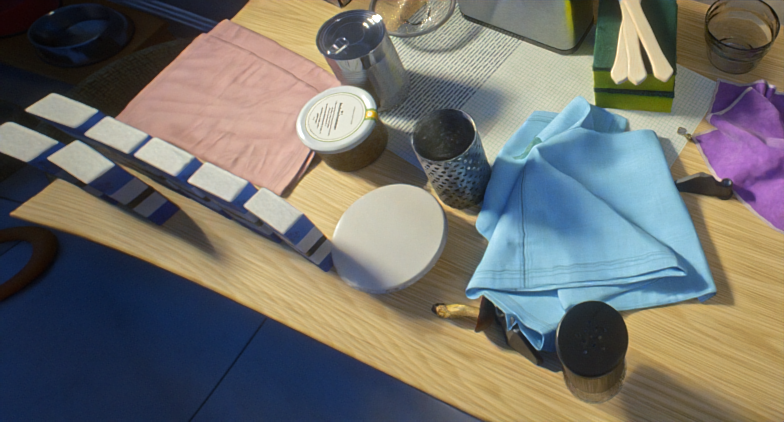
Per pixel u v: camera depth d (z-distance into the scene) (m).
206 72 0.812
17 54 1.620
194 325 1.372
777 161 0.682
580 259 0.649
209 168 0.613
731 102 0.777
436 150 0.693
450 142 0.699
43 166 0.635
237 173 0.725
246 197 0.609
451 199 0.680
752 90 0.761
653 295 0.641
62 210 0.710
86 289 1.428
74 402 1.307
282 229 0.575
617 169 0.721
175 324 1.375
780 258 0.664
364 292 0.618
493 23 0.839
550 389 0.594
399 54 0.830
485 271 0.638
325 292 0.650
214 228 0.692
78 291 1.426
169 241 0.685
